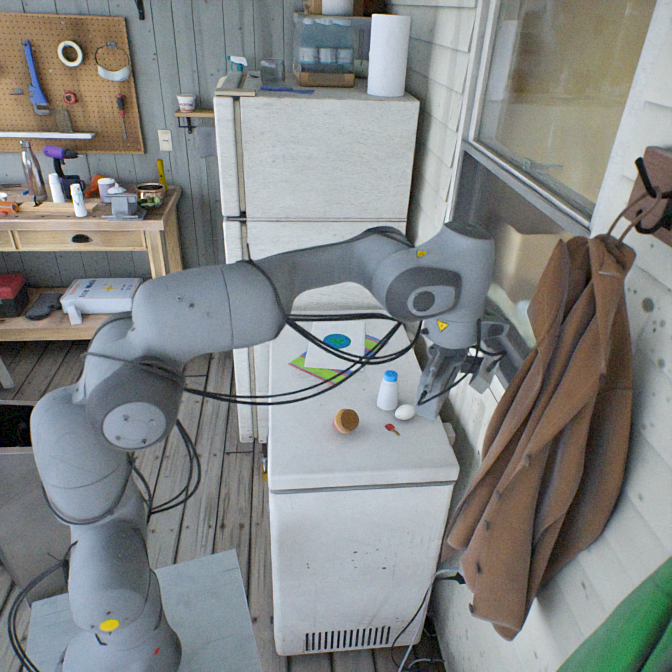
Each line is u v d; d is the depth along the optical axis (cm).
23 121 285.5
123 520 82.3
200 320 62.8
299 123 171.6
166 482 236.0
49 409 65.9
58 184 272.2
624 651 53.1
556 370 75.9
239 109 168.6
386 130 175.5
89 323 299.5
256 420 236.6
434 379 79.2
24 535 171.7
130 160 303.9
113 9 265.4
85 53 272.0
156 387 61.0
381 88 175.9
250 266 67.2
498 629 102.4
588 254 72.9
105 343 66.6
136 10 266.6
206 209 323.3
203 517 220.9
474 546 95.7
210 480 237.9
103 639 88.5
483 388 81.3
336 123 172.7
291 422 145.8
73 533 81.5
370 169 181.8
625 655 52.9
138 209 275.6
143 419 60.4
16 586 192.1
